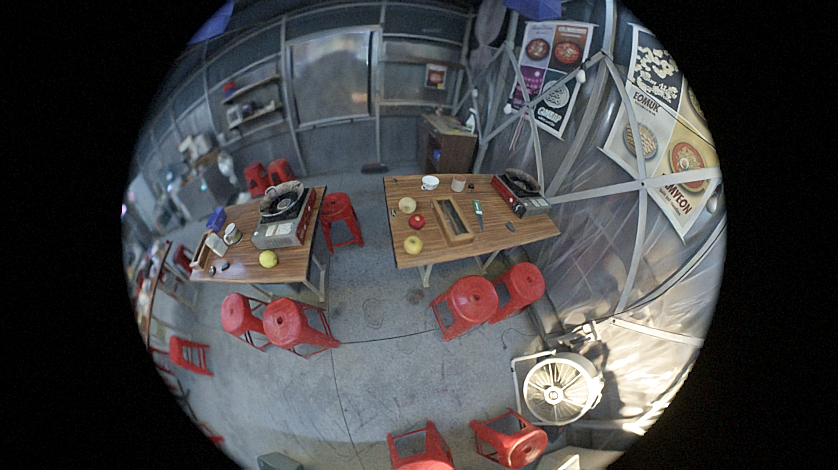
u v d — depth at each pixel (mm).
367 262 1458
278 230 584
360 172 2411
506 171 1013
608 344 876
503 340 1087
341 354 917
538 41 548
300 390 634
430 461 251
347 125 1974
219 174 1297
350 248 1531
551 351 708
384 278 1378
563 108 695
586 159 1498
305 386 671
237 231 572
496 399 755
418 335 1098
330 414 572
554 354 680
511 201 958
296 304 722
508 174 1039
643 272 589
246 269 514
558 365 636
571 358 544
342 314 1123
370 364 908
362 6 677
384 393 775
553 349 699
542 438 254
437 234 785
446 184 1067
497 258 1623
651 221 705
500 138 1796
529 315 1217
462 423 633
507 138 1680
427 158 2162
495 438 382
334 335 1002
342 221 1739
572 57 411
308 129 1808
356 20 841
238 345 649
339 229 1663
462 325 837
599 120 616
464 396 790
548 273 1538
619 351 756
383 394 769
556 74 604
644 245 809
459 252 730
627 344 742
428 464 236
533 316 1216
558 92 669
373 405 698
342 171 2407
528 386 686
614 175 1139
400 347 1024
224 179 1438
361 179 2287
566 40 351
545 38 476
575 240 1893
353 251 1513
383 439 507
